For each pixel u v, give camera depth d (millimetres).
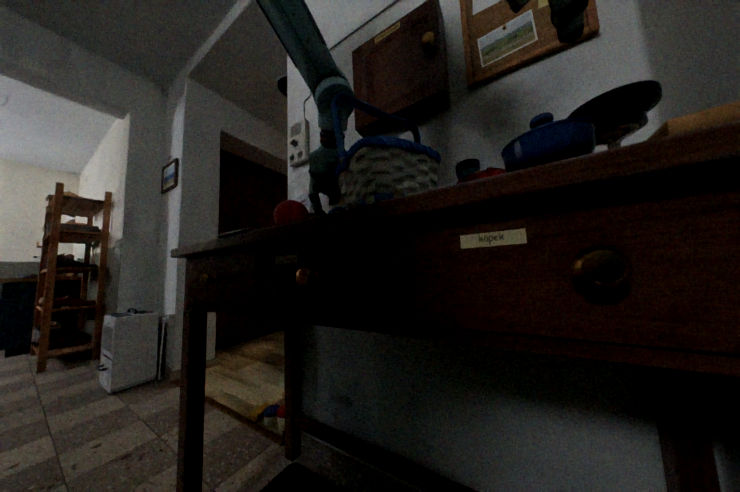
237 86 1945
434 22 628
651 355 179
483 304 239
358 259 328
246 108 2203
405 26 677
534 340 218
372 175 342
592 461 462
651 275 178
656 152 161
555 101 534
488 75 598
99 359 2069
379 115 451
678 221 172
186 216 1740
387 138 343
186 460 581
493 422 558
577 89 514
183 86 1819
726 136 145
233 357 1969
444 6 696
